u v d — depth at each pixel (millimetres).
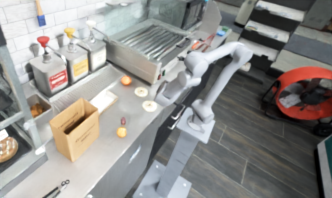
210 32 1960
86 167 739
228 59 3460
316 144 2196
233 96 2690
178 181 1640
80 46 1120
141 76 1197
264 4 2677
